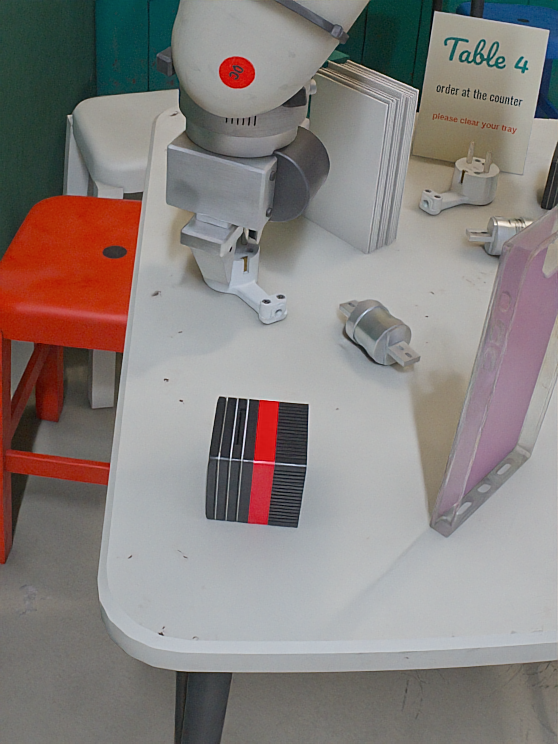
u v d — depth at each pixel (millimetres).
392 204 644
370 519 435
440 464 469
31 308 1043
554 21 2106
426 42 2462
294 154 531
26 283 1081
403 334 532
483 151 774
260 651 372
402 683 1086
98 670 1102
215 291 607
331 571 407
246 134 513
